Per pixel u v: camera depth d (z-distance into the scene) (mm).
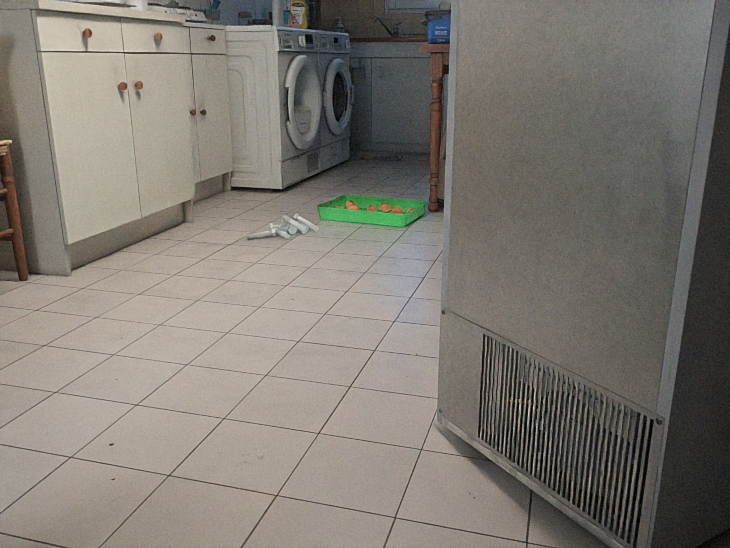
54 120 2115
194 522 1063
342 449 1258
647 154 827
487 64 1045
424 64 4898
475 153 1102
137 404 1426
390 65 4969
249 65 3505
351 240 2700
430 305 1988
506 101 1022
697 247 794
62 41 2121
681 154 788
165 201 2743
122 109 2431
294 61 3601
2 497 1126
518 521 1063
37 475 1184
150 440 1291
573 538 1025
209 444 1276
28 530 1047
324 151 4246
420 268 2338
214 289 2132
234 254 2512
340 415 1378
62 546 1013
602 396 967
